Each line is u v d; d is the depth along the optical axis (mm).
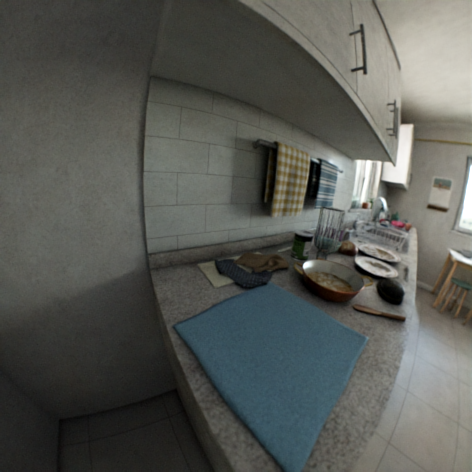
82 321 416
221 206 585
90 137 319
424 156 1617
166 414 607
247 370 220
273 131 611
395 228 1592
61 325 375
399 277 507
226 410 161
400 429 394
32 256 299
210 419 148
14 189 239
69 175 317
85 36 209
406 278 486
